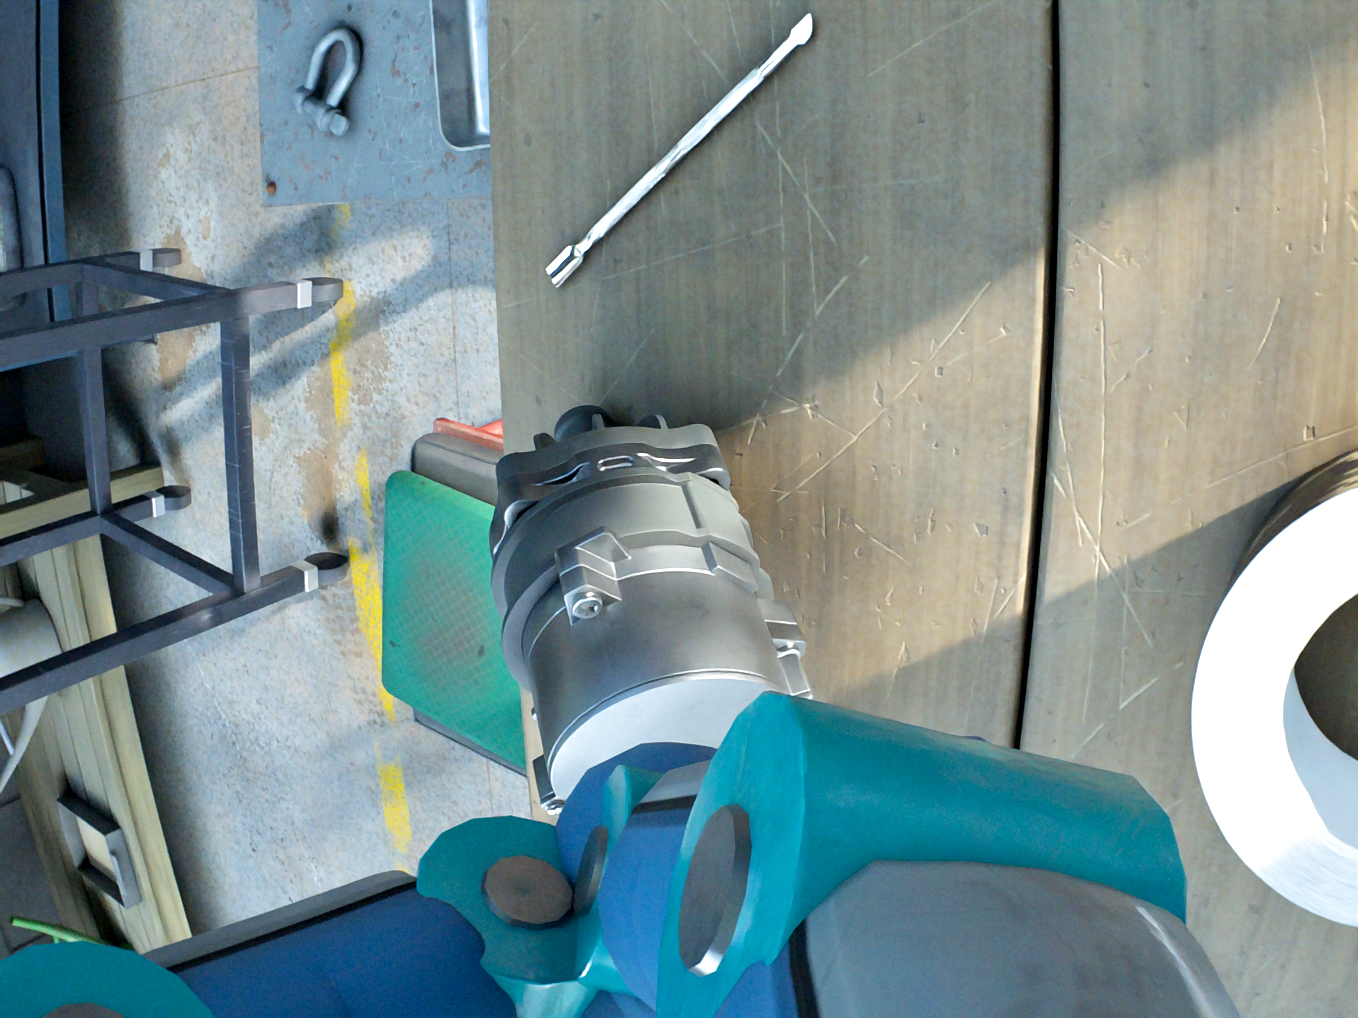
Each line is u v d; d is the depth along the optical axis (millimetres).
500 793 1707
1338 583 231
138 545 1747
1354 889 242
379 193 813
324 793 1986
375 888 63
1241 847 258
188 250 1814
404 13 758
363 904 61
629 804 61
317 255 1631
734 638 288
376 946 58
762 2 323
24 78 1637
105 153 1905
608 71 358
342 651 1835
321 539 1790
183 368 1901
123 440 2083
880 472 343
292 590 1672
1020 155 295
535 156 382
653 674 274
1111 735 322
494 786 1711
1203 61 260
